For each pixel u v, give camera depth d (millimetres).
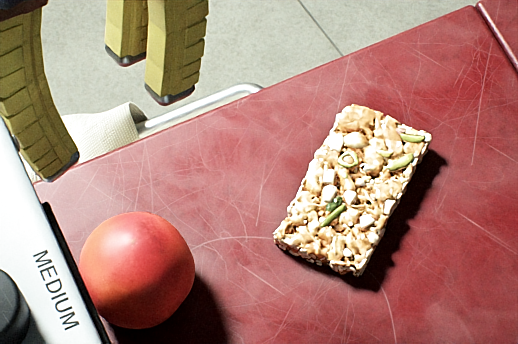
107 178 801
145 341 759
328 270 775
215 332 761
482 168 801
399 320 762
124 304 729
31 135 617
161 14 630
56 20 1941
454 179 798
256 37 1925
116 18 666
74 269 556
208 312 766
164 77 655
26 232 528
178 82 663
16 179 538
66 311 514
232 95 910
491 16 844
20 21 570
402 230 785
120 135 887
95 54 1917
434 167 802
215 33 1929
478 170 800
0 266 522
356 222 776
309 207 778
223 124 815
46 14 1945
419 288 770
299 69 1903
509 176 799
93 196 797
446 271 774
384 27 1929
